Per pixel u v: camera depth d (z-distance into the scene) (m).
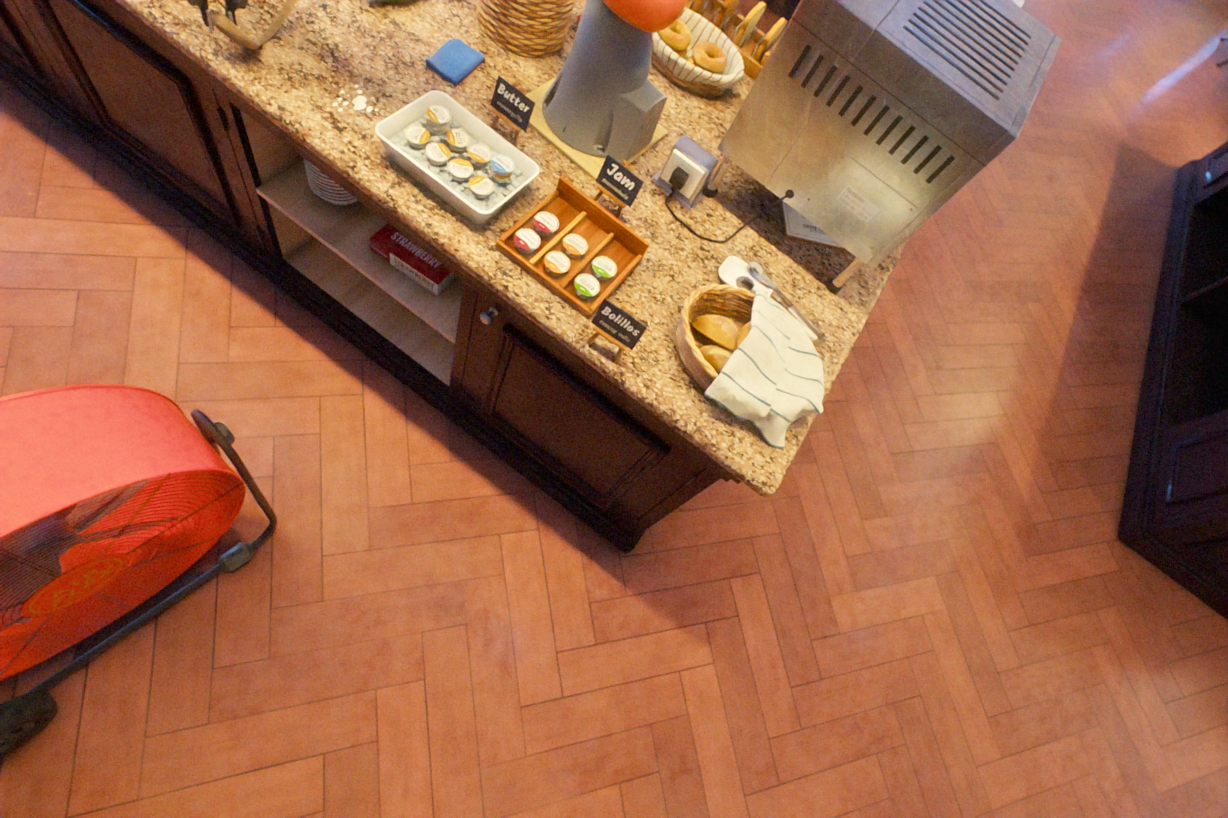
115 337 1.806
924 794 2.006
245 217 1.813
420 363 1.939
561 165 1.381
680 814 1.758
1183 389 3.171
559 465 1.848
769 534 2.218
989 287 3.222
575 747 1.744
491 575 1.863
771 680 2.001
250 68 1.225
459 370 1.760
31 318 1.760
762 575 2.144
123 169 2.012
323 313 1.961
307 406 1.895
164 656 1.543
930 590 2.337
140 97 1.629
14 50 1.845
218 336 1.897
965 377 2.883
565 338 1.215
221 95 1.405
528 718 1.736
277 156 1.636
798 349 1.273
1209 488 2.558
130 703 1.488
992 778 2.104
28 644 1.356
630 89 1.305
